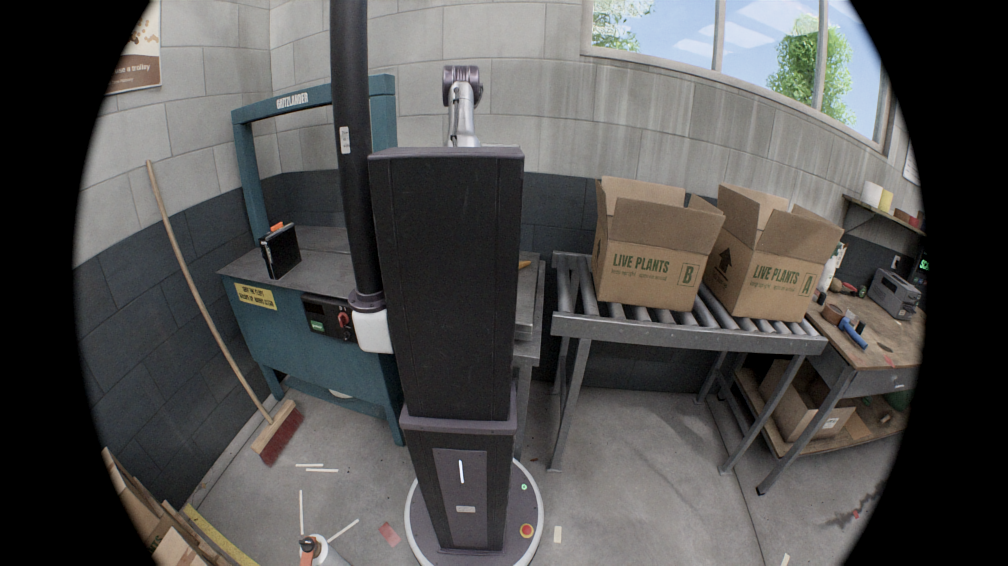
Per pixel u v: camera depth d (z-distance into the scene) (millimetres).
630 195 1089
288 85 1250
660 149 1133
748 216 811
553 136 1199
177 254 816
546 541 992
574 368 989
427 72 1159
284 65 1203
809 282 786
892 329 754
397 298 383
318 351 1132
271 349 1219
